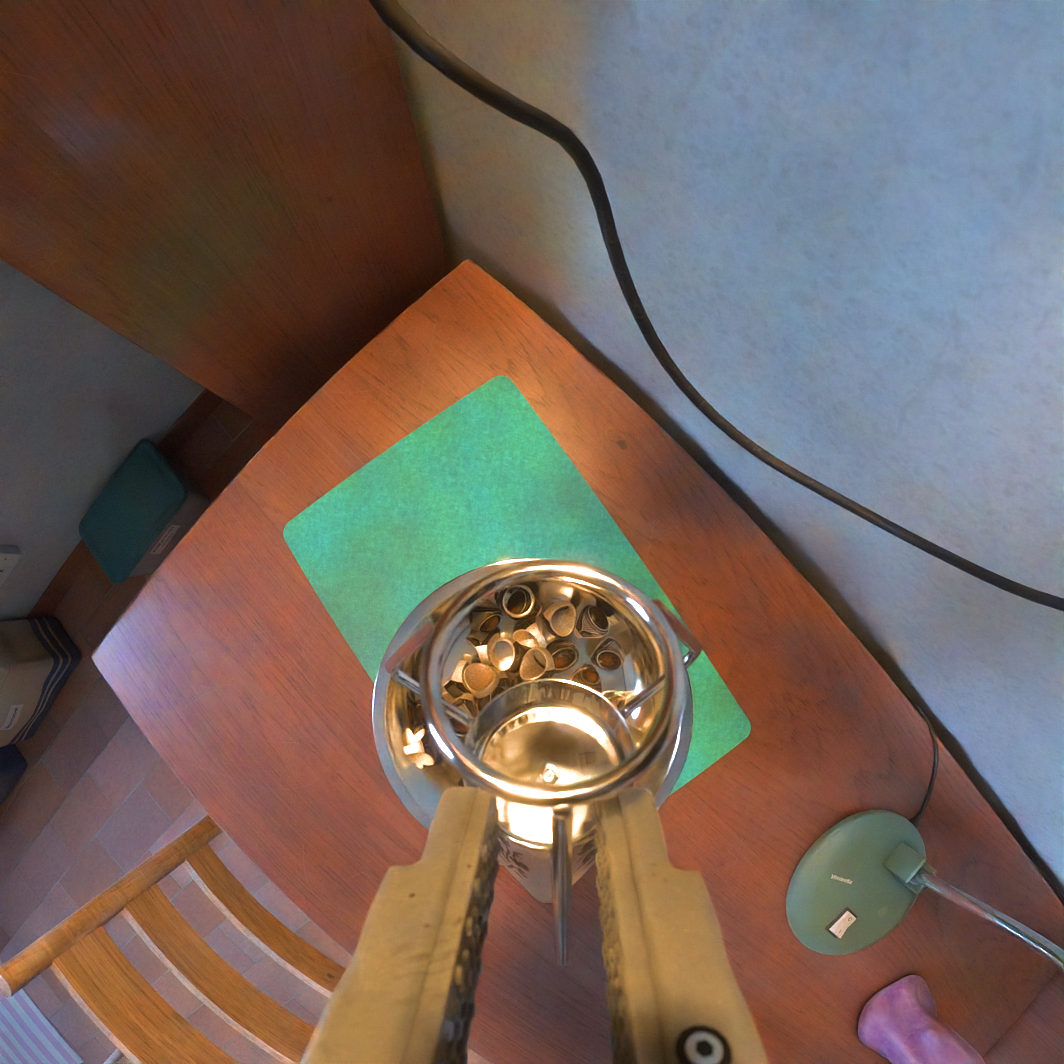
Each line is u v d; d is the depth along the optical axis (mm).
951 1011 351
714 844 377
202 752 385
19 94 119
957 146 103
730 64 137
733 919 369
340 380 414
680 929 54
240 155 223
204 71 169
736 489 425
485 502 399
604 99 192
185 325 288
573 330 433
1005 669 261
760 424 320
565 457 402
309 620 395
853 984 359
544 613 361
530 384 412
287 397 447
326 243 333
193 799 1096
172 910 435
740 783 382
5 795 1069
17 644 958
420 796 294
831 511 324
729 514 402
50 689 1067
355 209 326
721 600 396
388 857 377
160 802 1094
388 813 381
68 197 166
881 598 346
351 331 447
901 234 142
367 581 394
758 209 185
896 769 380
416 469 402
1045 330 120
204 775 383
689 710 289
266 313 342
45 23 107
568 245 325
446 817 82
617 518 402
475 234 415
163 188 203
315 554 396
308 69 207
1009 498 181
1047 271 107
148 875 435
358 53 218
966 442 184
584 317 397
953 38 81
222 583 398
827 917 345
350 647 389
